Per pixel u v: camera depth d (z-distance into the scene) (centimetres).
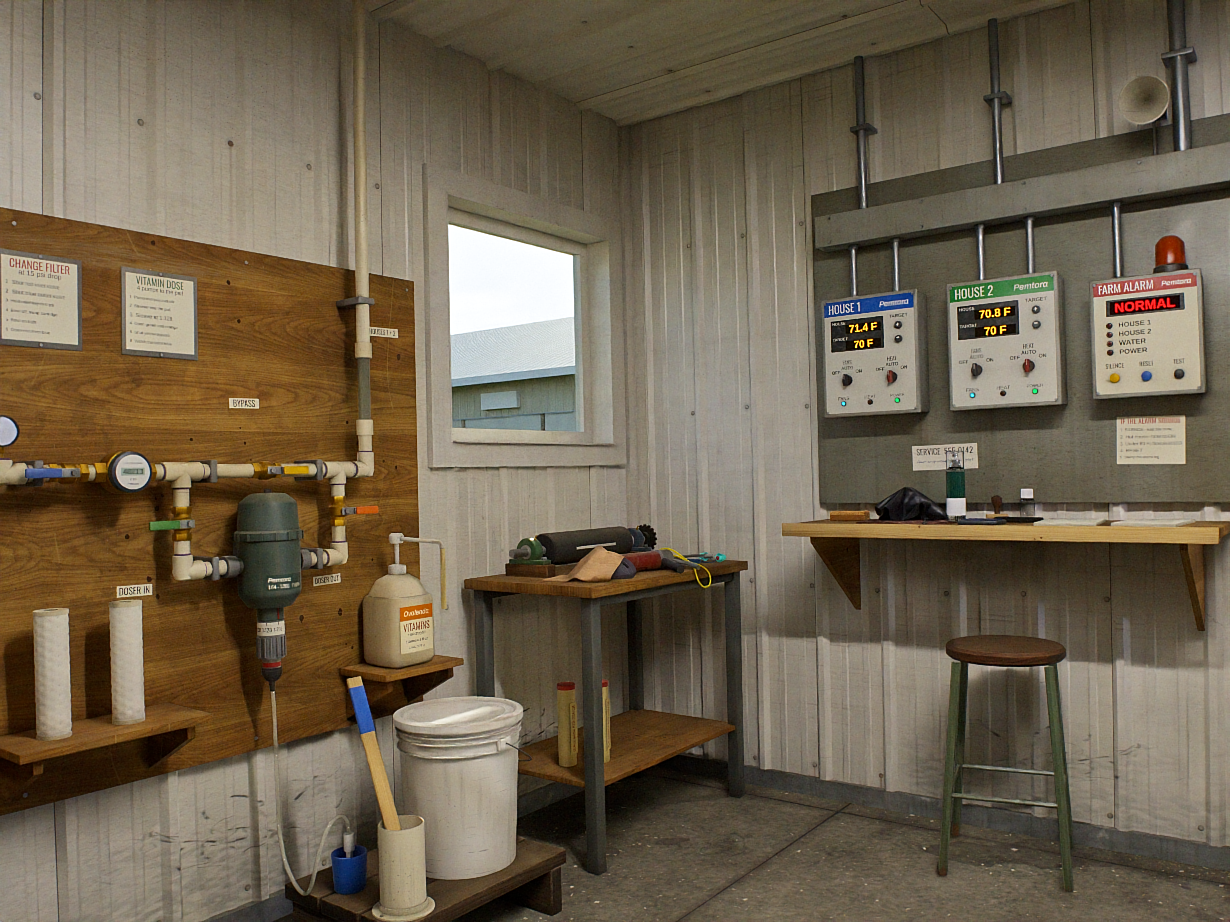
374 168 276.3
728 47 305.7
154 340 219.5
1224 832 257.0
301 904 223.9
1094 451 273.2
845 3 277.9
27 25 202.5
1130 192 259.3
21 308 197.0
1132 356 258.6
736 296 346.2
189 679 224.4
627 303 367.4
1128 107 253.7
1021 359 274.8
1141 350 257.2
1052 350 269.8
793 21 288.8
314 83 260.0
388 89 278.4
